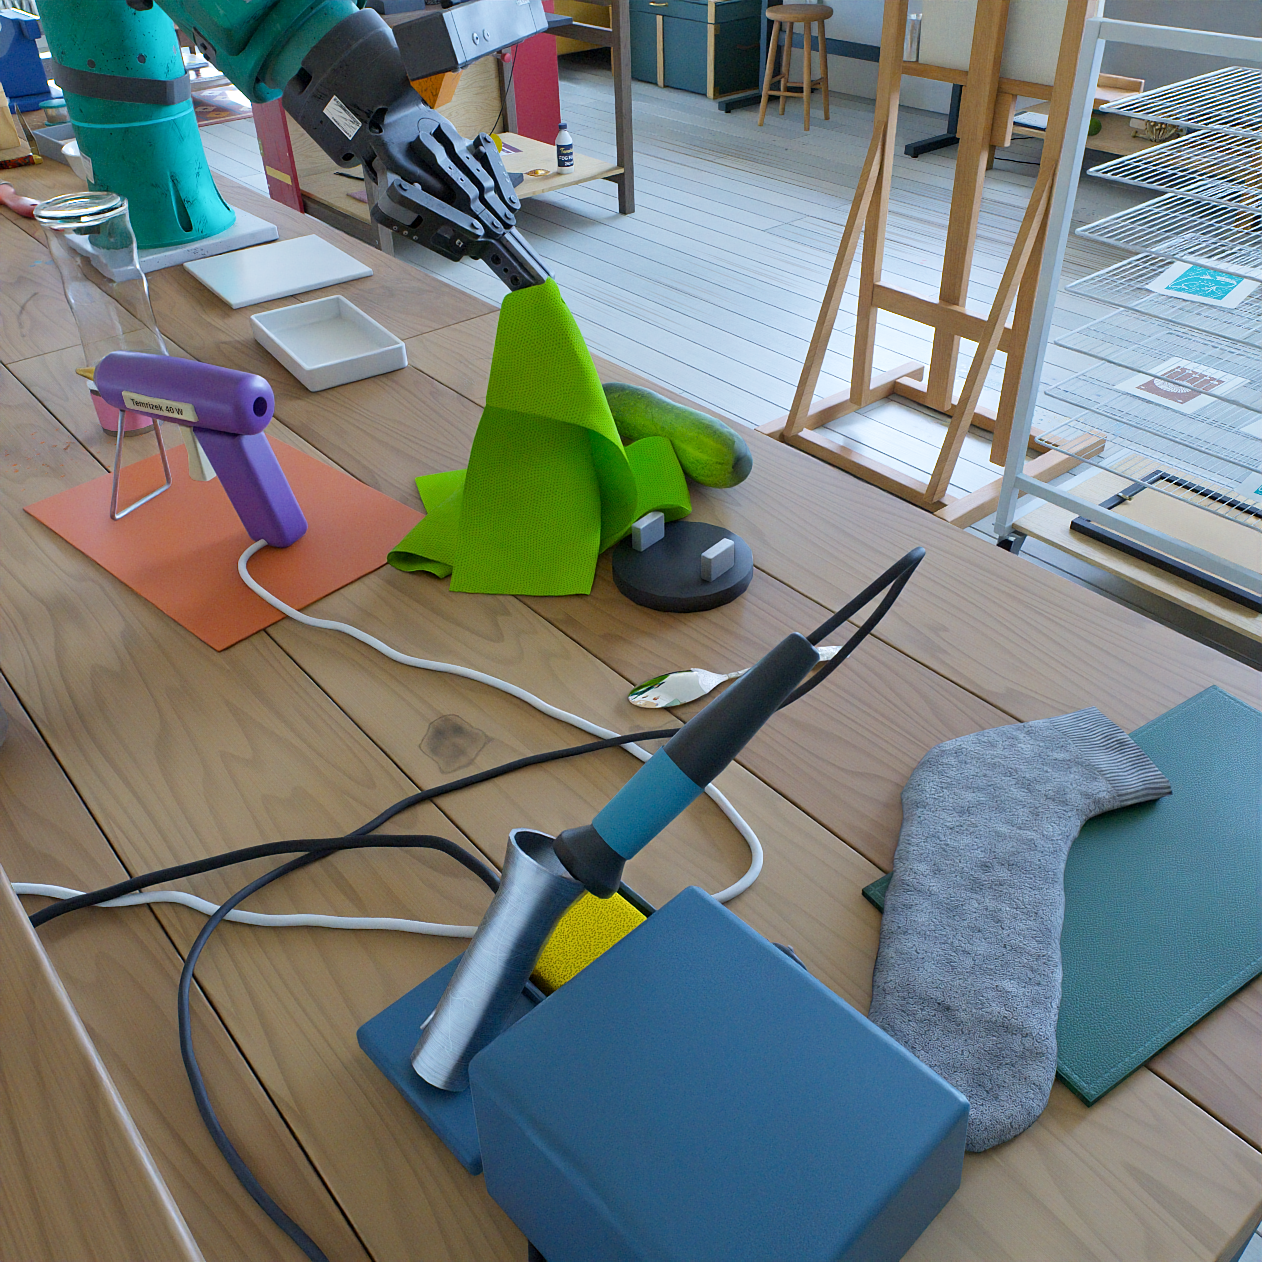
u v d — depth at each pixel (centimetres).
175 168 123.2
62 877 55.2
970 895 51.1
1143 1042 46.0
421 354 103.8
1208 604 201.8
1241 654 210.7
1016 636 68.2
